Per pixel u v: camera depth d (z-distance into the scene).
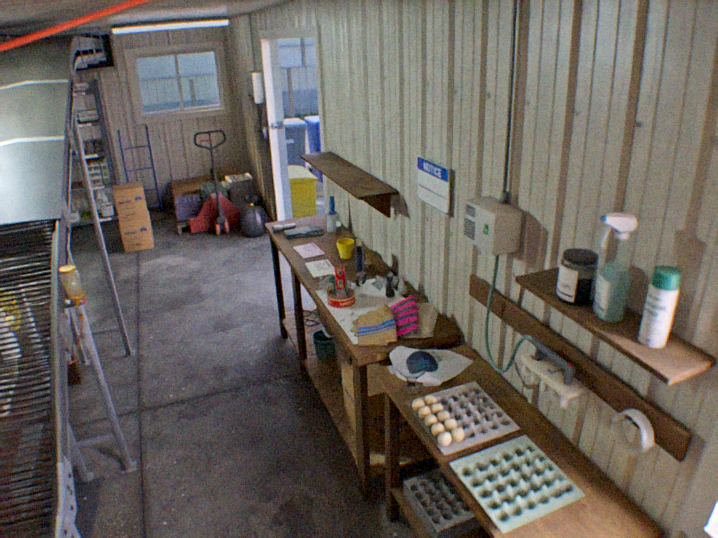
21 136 2.575
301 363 3.518
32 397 1.736
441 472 2.322
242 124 7.135
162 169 7.068
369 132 2.986
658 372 1.131
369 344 2.279
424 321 2.340
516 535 1.418
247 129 6.893
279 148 5.565
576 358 1.615
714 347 1.182
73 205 6.803
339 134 3.420
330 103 3.534
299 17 3.829
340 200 3.716
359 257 2.869
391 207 2.887
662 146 1.228
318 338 3.508
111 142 6.694
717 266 1.145
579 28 1.395
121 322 3.783
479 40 1.816
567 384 1.575
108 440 2.729
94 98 5.993
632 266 1.393
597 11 1.321
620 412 1.398
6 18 2.892
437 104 2.218
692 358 1.165
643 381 1.396
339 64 3.230
